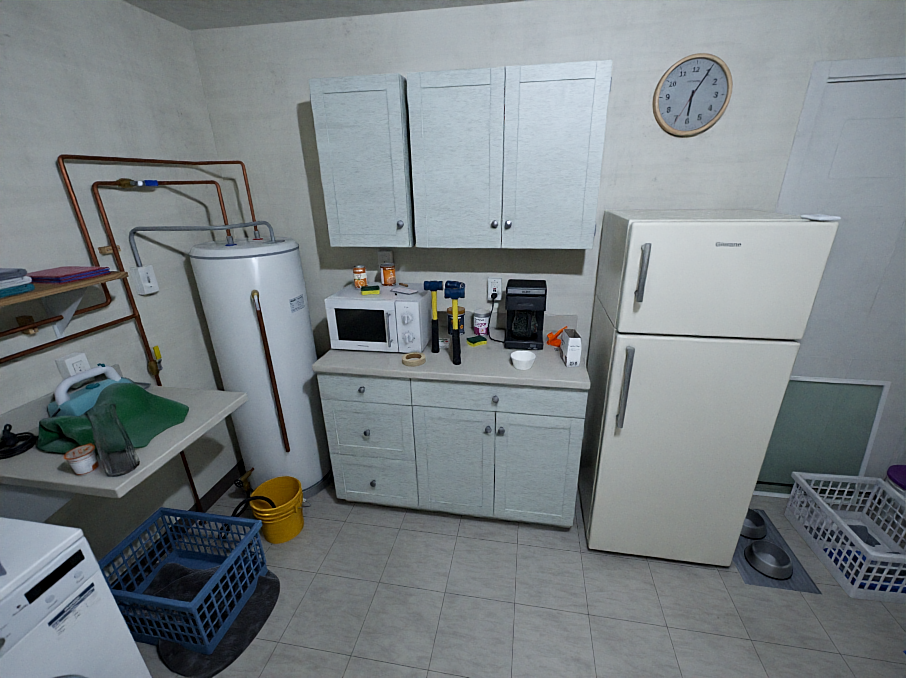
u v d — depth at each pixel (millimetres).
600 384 1804
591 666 1492
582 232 1729
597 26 1710
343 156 1789
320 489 2354
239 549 1648
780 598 1721
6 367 1345
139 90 1748
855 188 1775
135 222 1756
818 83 1646
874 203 1783
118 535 1749
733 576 1818
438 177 1753
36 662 883
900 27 1556
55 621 914
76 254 1535
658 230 1357
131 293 1700
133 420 1413
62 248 1489
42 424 1275
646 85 1756
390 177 1788
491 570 1864
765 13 1606
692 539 1792
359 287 2035
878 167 1731
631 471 1718
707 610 1678
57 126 1456
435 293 1844
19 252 1365
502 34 1777
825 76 1634
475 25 1781
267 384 2027
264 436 2125
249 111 2080
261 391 2031
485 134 1661
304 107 2027
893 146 1696
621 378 1572
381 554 1954
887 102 1651
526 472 1903
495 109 1615
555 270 2111
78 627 964
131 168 1728
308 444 2260
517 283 1927
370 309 1874
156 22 1811
